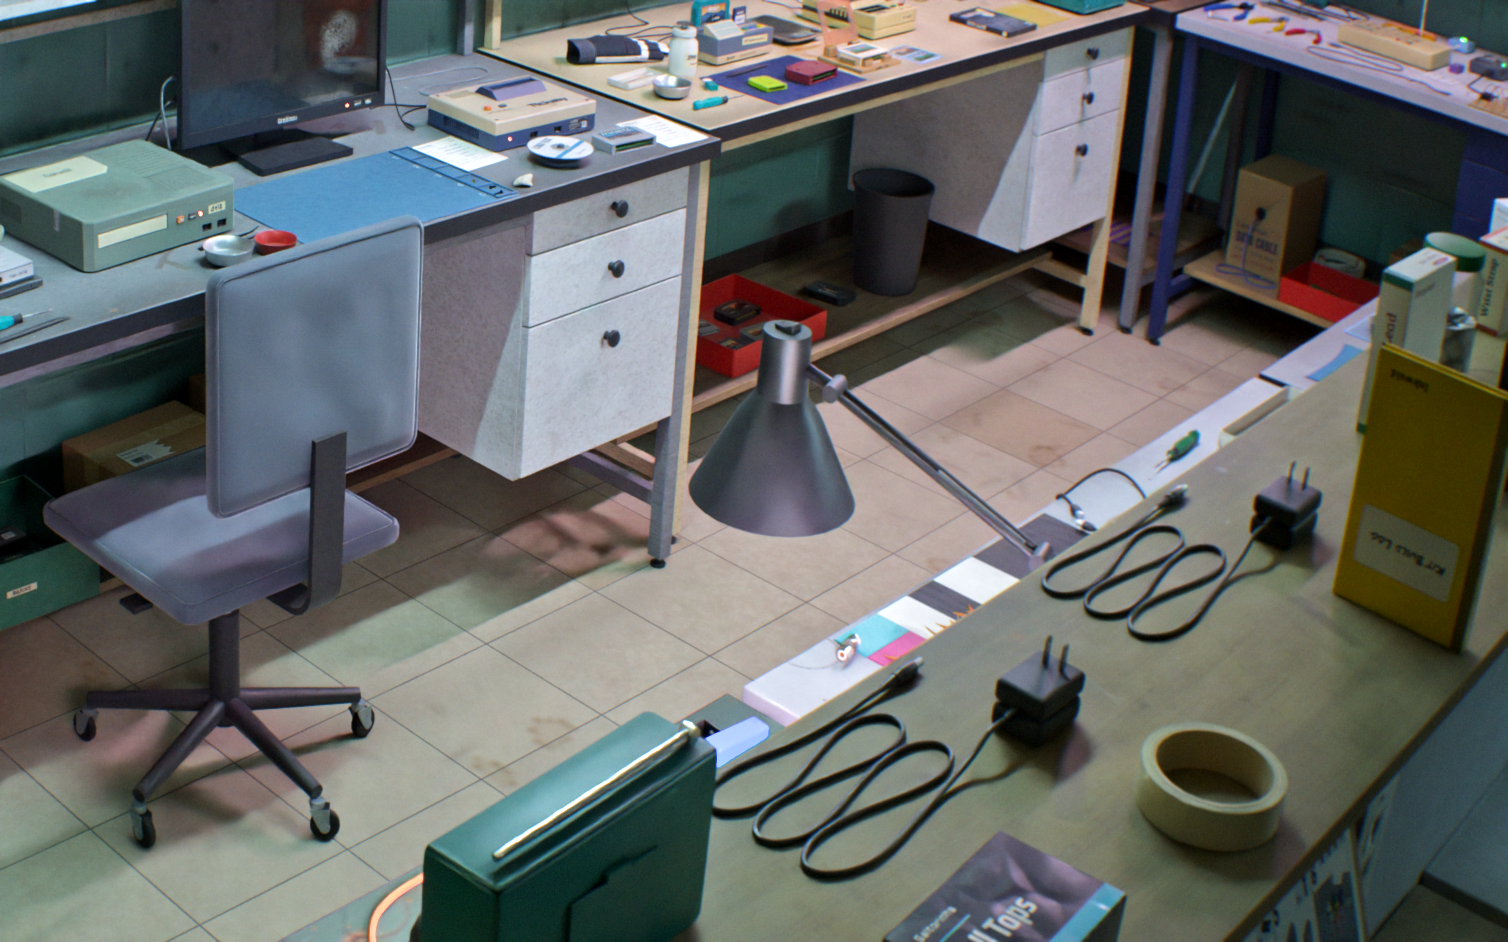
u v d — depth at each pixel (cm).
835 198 539.0
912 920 99.5
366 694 372.5
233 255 316.7
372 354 310.2
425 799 344.4
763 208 518.5
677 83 409.7
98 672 376.3
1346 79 461.9
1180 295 558.6
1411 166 514.5
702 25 435.9
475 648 387.4
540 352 370.9
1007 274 522.7
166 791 344.3
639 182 376.4
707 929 106.7
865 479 452.8
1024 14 482.8
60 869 324.3
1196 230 556.6
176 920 314.2
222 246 323.7
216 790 345.0
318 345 302.9
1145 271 528.4
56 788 343.8
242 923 314.1
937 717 124.8
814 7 462.9
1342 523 148.3
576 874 96.7
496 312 372.4
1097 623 135.0
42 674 375.0
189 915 315.4
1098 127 501.1
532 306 366.0
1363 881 156.2
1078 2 484.9
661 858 102.0
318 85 368.1
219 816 338.6
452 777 350.2
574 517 434.2
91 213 316.3
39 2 335.3
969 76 454.3
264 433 300.3
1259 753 116.4
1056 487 451.1
